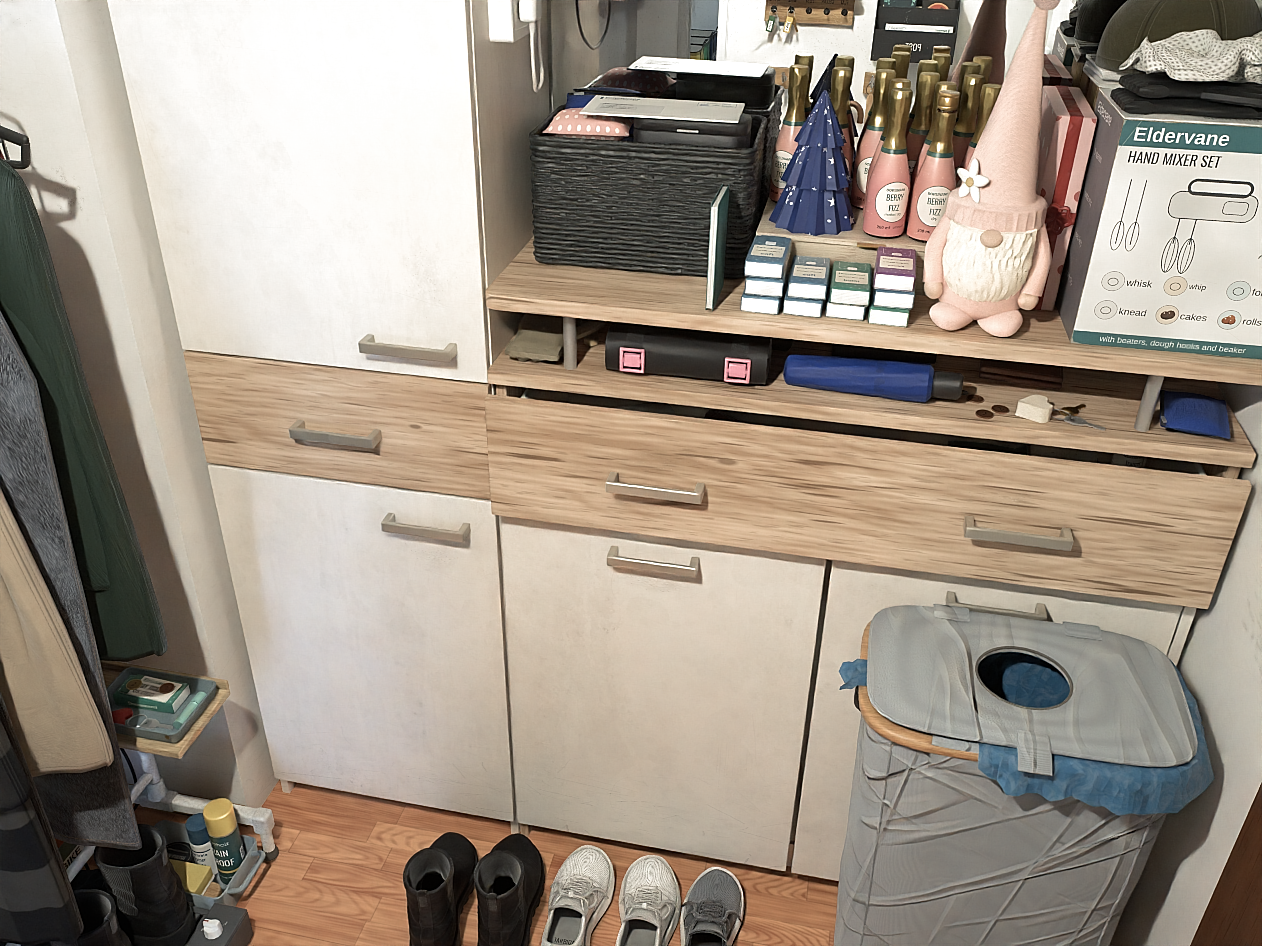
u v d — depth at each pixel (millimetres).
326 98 1436
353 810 2176
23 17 1396
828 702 1774
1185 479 1411
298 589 1894
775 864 1992
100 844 1676
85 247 1552
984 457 1454
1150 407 1440
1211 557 1459
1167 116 1270
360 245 1534
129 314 1594
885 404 1515
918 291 1543
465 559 1782
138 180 1577
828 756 1833
